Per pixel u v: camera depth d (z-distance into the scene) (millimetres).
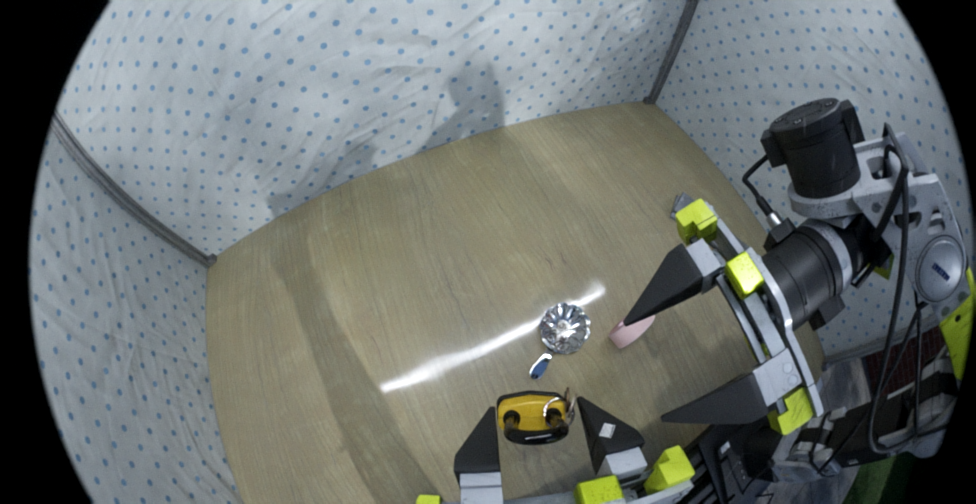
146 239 227
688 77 502
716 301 413
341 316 391
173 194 255
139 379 145
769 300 114
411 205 476
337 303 399
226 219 382
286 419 316
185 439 190
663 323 398
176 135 195
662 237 463
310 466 289
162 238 273
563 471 310
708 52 409
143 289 205
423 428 332
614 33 422
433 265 430
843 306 79
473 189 492
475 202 480
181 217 297
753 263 118
